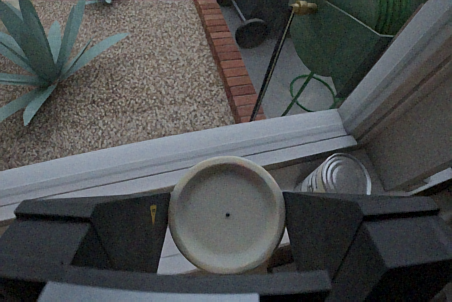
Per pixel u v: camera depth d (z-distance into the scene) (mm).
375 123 375
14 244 50
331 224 77
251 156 349
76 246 51
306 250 101
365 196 77
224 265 131
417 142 346
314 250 91
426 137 329
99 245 61
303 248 105
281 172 420
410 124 353
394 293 54
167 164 328
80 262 51
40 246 50
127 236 80
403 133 370
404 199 61
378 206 59
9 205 274
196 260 131
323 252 82
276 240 132
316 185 319
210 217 144
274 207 139
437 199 1356
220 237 141
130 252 82
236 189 147
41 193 287
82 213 57
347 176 311
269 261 478
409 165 369
